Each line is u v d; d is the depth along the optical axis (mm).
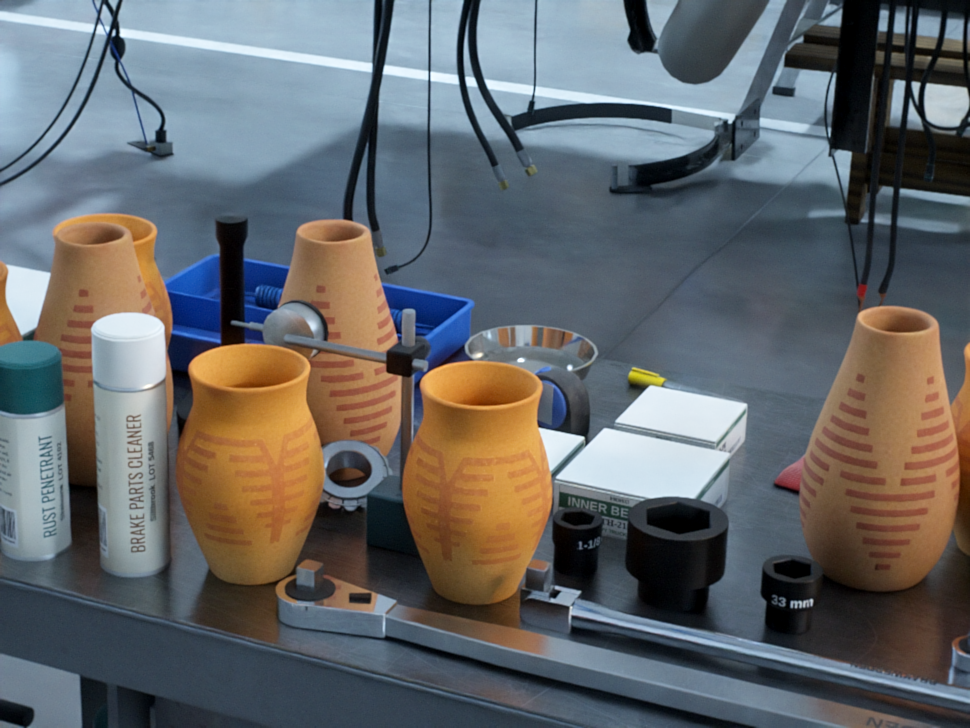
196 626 1885
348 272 2093
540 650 1811
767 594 1891
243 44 7360
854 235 5626
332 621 1873
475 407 1844
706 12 3820
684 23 3908
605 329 4936
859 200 5681
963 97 6982
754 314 5056
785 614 1892
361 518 2088
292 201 5754
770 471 2218
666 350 4825
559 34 7635
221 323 2244
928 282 5301
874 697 1803
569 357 2450
